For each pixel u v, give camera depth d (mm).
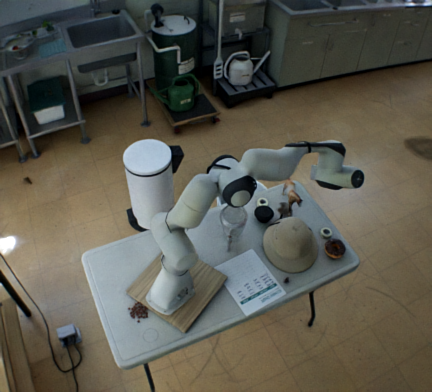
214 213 2068
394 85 4326
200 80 4167
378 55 4205
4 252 2704
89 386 2147
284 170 1387
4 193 3064
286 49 3630
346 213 3064
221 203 2680
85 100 3838
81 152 3398
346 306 2549
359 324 2465
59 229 2862
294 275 1847
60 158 3343
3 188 3099
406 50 4336
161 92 3744
